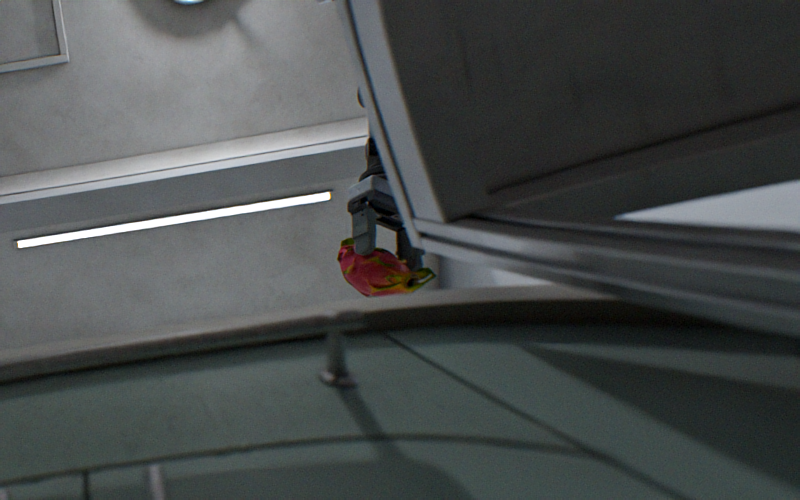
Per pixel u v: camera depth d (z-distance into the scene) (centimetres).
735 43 48.7
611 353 42.9
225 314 178.8
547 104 49.1
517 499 29.9
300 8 188.2
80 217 170.0
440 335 45.5
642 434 35.3
